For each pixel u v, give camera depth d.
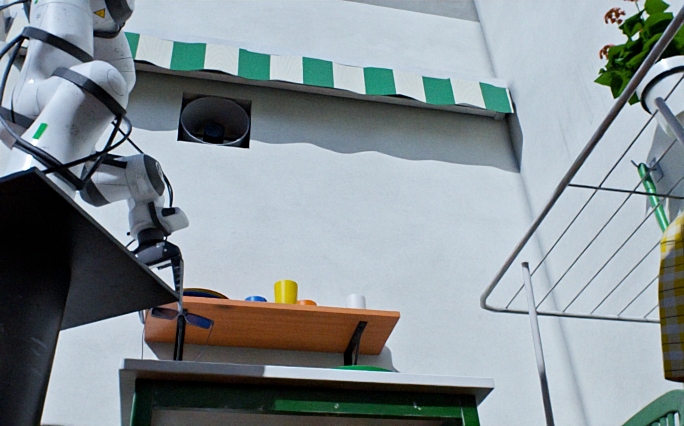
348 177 2.670
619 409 2.090
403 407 1.365
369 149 2.785
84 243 1.004
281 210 2.504
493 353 2.336
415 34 3.314
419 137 2.891
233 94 2.804
